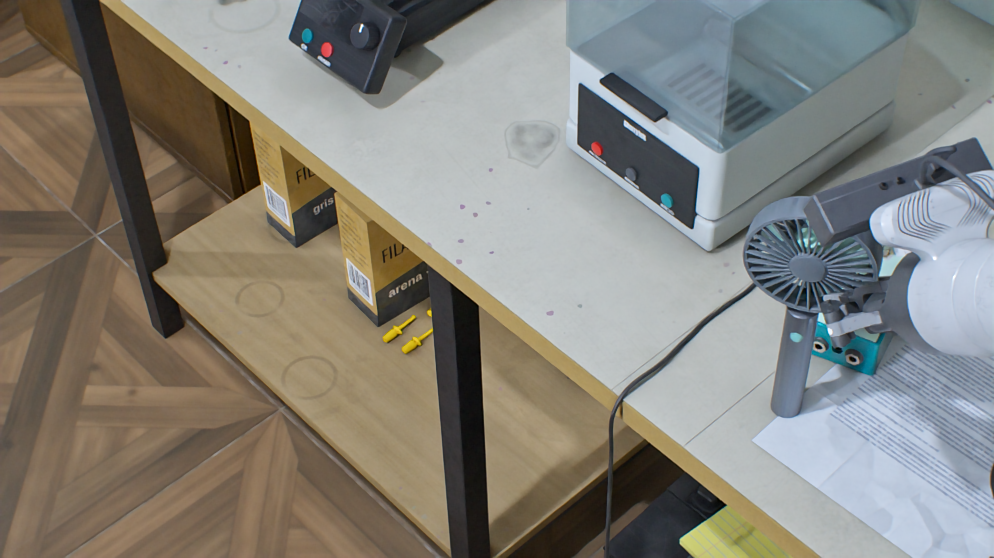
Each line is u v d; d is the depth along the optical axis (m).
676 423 1.282
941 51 1.587
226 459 2.200
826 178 1.469
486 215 1.445
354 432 2.049
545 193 1.463
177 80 2.339
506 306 1.372
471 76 1.576
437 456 2.021
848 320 1.060
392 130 1.525
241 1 1.665
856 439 1.267
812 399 1.295
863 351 1.293
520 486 1.987
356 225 2.046
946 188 0.995
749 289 1.373
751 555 1.594
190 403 2.268
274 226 2.295
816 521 1.217
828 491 1.234
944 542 1.201
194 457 2.204
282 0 1.664
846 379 1.308
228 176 2.390
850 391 1.300
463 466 1.733
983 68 1.568
